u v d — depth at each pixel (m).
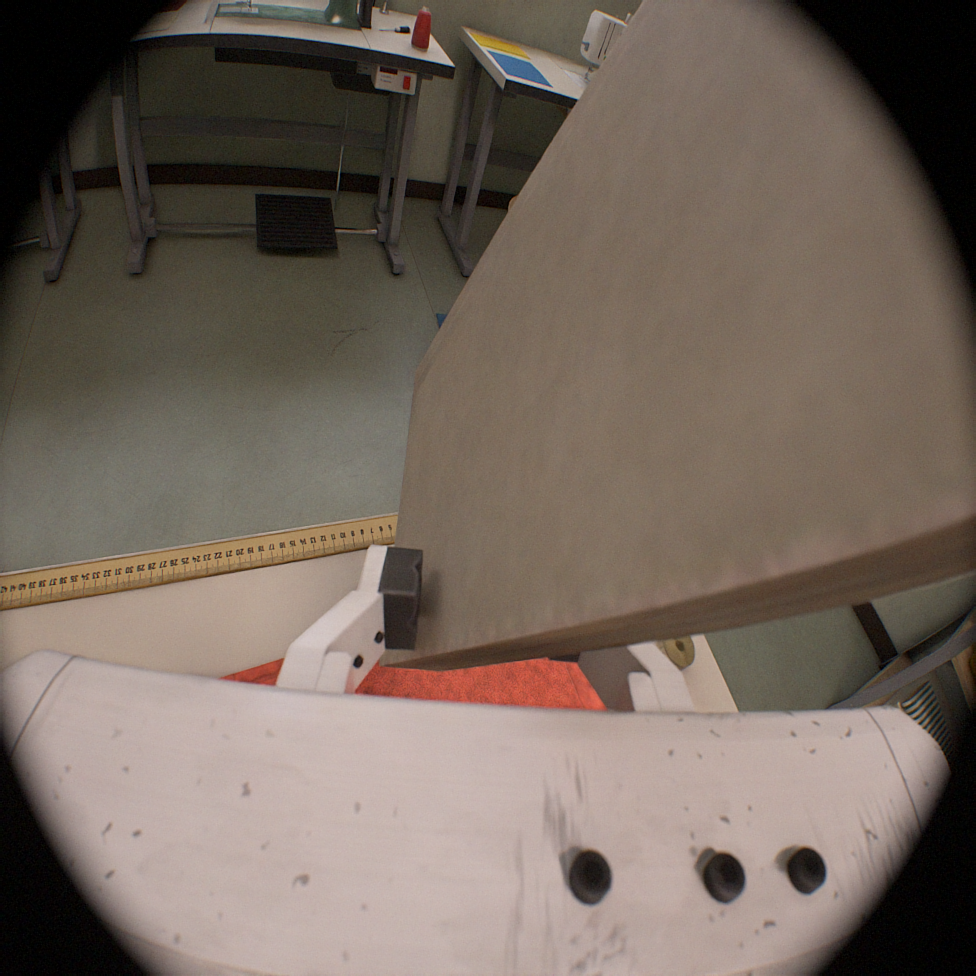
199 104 1.720
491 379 0.118
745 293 0.052
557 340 0.091
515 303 0.114
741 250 0.053
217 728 0.071
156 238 1.692
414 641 0.119
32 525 1.042
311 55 1.380
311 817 0.064
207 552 0.420
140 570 0.392
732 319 0.053
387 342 1.758
